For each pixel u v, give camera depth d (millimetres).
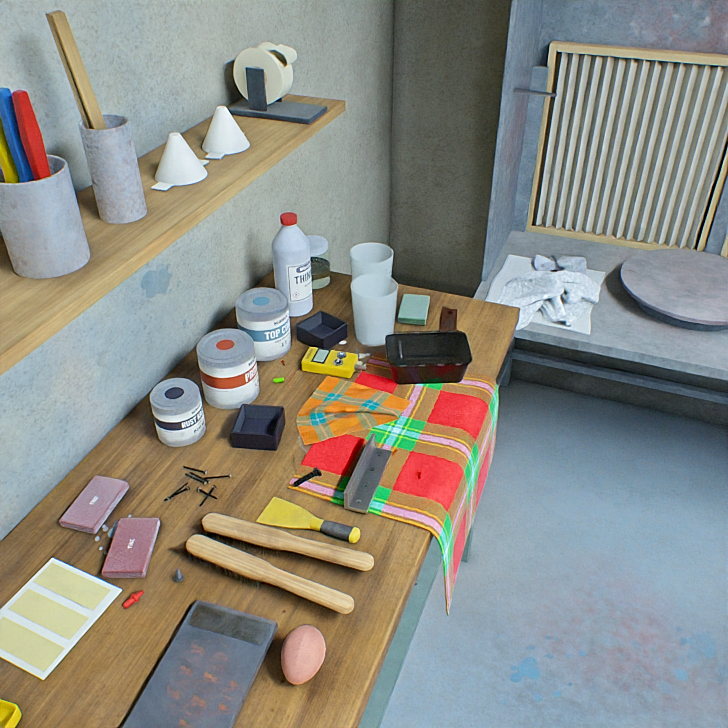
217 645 1015
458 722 1844
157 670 985
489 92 2382
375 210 2598
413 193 2687
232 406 1445
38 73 1054
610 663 1973
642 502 2442
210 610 1059
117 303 1339
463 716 1857
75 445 1314
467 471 1341
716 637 2035
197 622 1043
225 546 1124
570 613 2099
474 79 2376
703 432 2723
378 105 2396
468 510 1410
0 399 1121
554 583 2182
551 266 2094
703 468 2570
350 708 956
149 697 954
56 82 1089
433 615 2095
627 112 2026
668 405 2792
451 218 2687
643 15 1892
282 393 1488
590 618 2085
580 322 1876
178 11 1322
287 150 1362
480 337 1649
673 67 1924
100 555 1158
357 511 1224
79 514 1207
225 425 1409
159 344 1496
